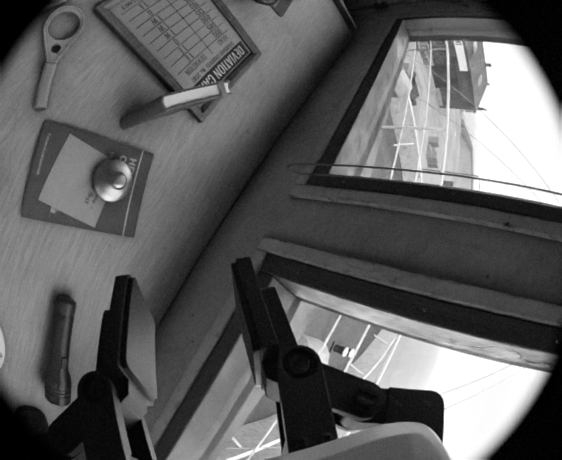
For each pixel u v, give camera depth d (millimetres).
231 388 336
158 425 297
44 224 267
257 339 74
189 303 417
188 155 414
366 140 509
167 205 403
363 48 656
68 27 220
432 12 642
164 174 390
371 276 289
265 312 81
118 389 63
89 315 326
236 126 473
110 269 347
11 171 220
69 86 254
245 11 426
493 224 238
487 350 208
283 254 370
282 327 86
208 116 427
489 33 507
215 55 403
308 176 434
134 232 364
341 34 679
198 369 327
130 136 338
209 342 344
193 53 373
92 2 229
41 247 267
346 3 987
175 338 389
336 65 657
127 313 79
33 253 258
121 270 361
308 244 370
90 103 283
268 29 478
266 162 531
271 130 538
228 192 486
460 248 256
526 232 209
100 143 304
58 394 248
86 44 250
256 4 406
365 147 509
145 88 336
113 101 307
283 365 71
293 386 64
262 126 518
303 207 413
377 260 306
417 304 247
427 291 246
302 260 349
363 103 485
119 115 319
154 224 392
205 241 467
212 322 374
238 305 98
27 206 242
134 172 350
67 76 247
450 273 249
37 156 242
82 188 296
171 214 411
